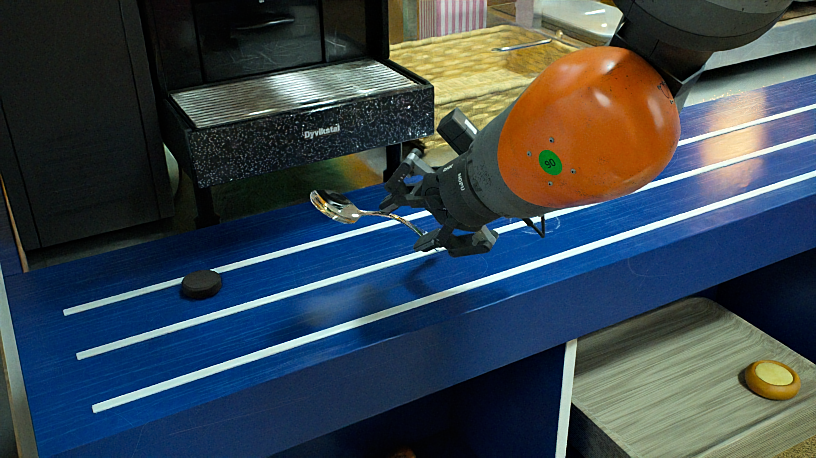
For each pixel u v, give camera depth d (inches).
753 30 21.44
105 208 41.81
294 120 39.79
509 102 53.23
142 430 29.20
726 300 64.56
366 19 46.43
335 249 39.66
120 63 39.13
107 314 35.13
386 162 47.64
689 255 40.84
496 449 51.04
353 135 41.79
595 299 38.67
